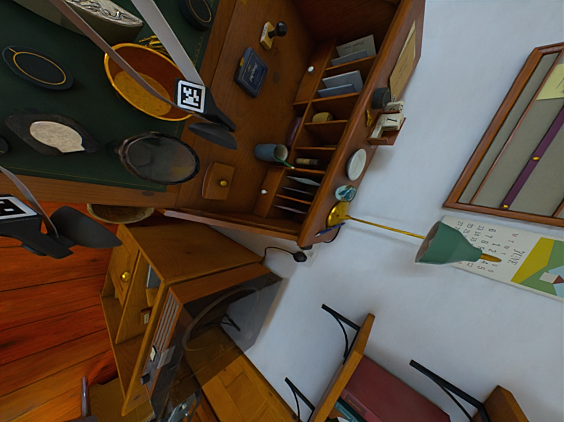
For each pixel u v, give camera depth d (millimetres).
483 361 403
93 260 910
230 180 469
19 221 67
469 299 426
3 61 204
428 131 508
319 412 417
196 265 597
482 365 404
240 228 422
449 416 406
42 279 799
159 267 536
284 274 757
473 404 402
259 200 605
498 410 358
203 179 442
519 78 401
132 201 351
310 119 546
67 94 244
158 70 273
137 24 225
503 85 429
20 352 844
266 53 431
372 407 387
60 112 246
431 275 472
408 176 526
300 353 675
